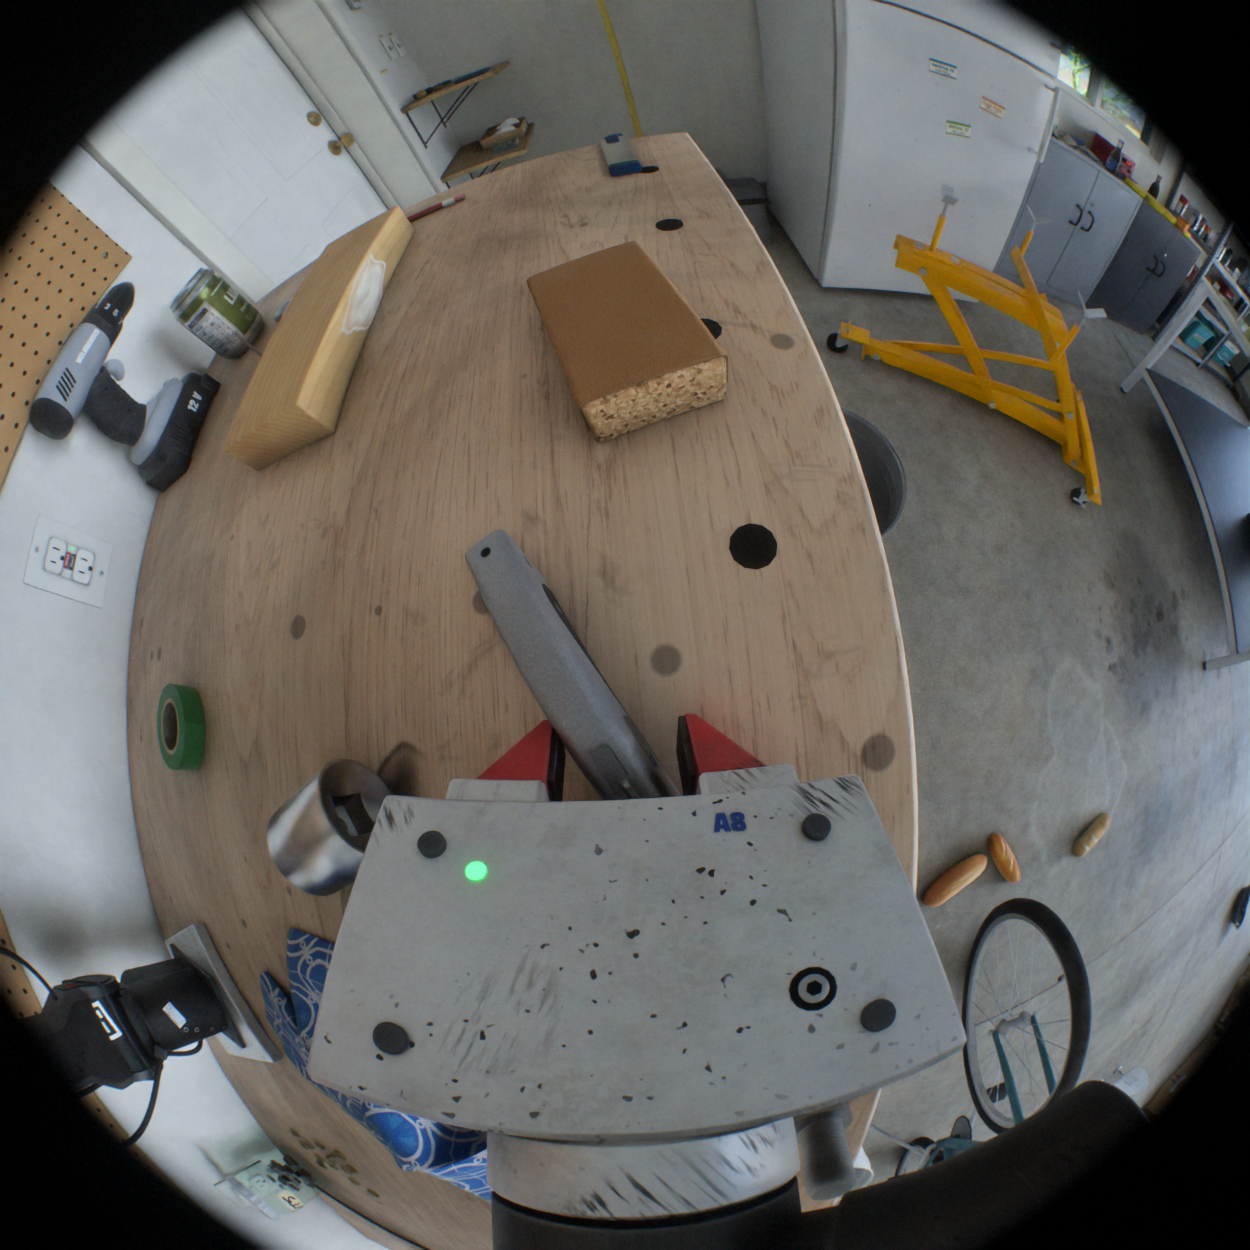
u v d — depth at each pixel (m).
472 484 0.198
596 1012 0.051
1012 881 0.741
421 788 0.173
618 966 0.059
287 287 0.330
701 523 0.174
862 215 0.834
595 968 0.058
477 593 0.186
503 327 0.219
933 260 0.650
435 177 0.817
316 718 0.191
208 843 0.195
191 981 0.146
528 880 0.073
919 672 0.946
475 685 0.178
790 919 0.064
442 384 0.218
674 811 0.087
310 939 0.164
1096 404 0.928
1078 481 0.916
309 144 0.433
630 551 0.177
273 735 0.195
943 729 0.906
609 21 0.431
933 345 0.972
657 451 0.184
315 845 0.129
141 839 0.218
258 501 0.236
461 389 0.213
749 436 0.178
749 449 0.176
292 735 0.192
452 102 0.727
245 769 0.196
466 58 0.532
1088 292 0.874
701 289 0.200
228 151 0.231
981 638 0.925
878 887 0.066
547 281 0.183
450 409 0.212
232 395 0.291
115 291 0.124
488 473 0.197
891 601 0.154
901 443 1.061
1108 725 0.769
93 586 0.216
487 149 0.875
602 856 0.078
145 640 0.253
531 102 0.807
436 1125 0.110
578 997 0.054
